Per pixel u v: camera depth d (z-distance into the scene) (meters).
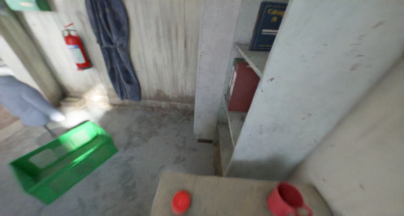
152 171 1.300
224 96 1.080
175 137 1.664
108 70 1.733
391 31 0.310
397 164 0.333
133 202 1.085
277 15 0.620
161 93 1.983
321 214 0.470
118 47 1.538
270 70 0.382
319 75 0.381
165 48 1.601
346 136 0.452
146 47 1.608
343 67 0.364
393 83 0.352
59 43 1.647
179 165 1.367
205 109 1.306
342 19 0.303
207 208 0.465
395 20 0.297
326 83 0.394
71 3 1.395
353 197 0.418
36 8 1.339
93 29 1.440
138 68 1.774
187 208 0.431
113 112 1.982
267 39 0.680
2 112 1.841
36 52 1.705
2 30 1.400
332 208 0.477
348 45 0.332
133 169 1.305
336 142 0.482
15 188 1.115
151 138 1.629
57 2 1.398
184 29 1.469
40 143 1.469
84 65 1.644
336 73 0.375
